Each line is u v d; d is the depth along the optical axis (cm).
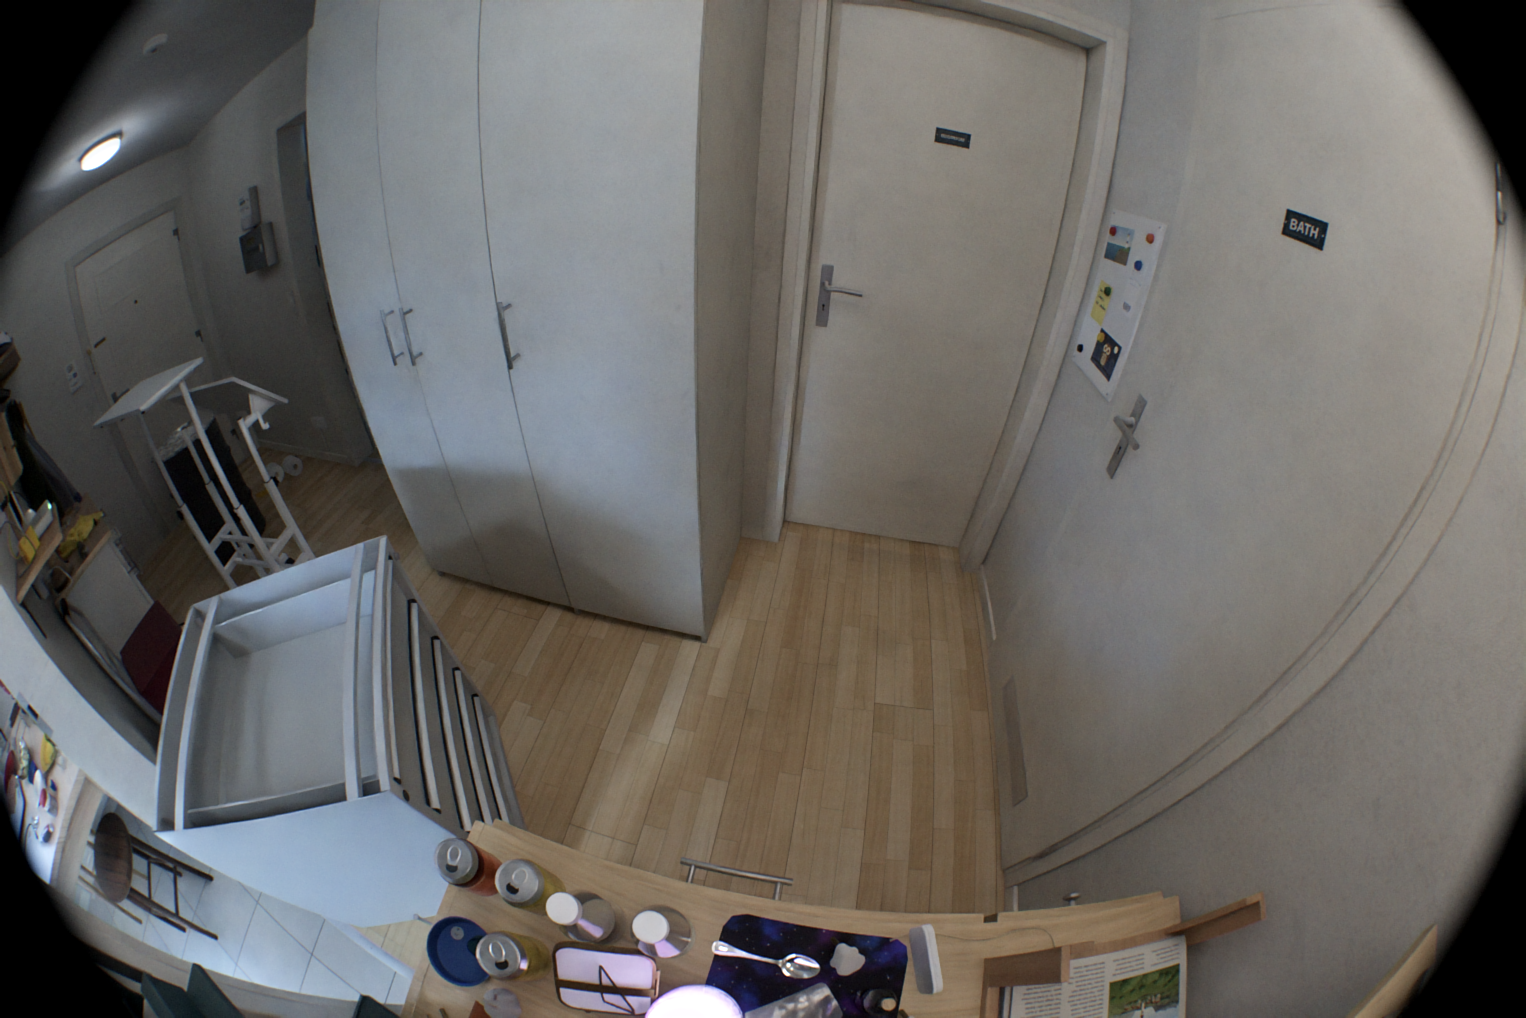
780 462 186.2
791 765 136.9
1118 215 99.3
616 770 131.2
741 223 118.7
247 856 39.9
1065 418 137.8
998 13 82.4
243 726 60.9
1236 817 42.6
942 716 150.6
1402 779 14.9
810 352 171.7
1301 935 18.1
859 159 127.1
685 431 114.7
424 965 36.6
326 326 192.0
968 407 172.7
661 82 67.2
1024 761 118.4
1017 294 143.1
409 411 125.9
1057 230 126.1
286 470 221.3
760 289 148.0
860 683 160.5
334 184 80.8
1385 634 25.1
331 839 49.4
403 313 100.8
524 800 119.3
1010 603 162.7
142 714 62.0
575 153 77.3
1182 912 43.4
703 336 105.6
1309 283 38.0
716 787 130.1
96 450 99.0
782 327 153.5
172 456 119.6
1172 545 76.5
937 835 119.0
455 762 84.7
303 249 159.0
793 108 110.8
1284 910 23.9
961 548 209.8
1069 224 118.8
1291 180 35.4
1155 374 86.1
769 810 125.5
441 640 110.2
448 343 109.1
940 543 214.2
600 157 77.6
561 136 75.0
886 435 186.8
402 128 72.5
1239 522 57.7
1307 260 37.3
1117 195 99.5
